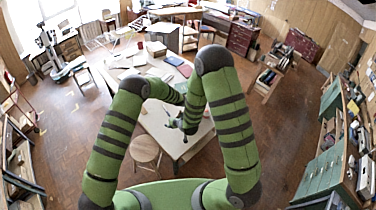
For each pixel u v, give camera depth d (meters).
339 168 0.790
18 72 2.324
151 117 1.149
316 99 2.567
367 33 1.170
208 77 0.334
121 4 3.582
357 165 0.673
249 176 0.331
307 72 3.313
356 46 1.868
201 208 0.465
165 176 1.577
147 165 1.647
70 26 2.884
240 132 0.328
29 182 0.997
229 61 0.322
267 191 1.447
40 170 1.391
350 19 1.735
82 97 2.289
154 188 0.559
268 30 4.601
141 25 3.884
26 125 1.528
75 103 2.197
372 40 0.959
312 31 3.261
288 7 3.434
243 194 0.351
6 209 0.385
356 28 1.699
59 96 2.298
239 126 0.324
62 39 2.503
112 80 1.422
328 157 1.104
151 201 0.523
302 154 1.736
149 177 1.558
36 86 2.511
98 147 0.346
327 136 1.618
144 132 1.924
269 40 4.440
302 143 1.856
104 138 0.352
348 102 1.264
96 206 0.308
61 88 2.443
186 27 3.170
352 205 0.519
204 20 3.784
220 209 0.409
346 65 2.499
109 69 1.546
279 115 2.201
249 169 0.335
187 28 3.124
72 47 2.819
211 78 0.330
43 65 2.724
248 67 3.041
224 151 0.360
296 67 3.115
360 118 1.078
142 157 1.255
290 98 2.496
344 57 2.453
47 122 1.908
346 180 0.618
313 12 2.806
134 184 1.493
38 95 2.314
